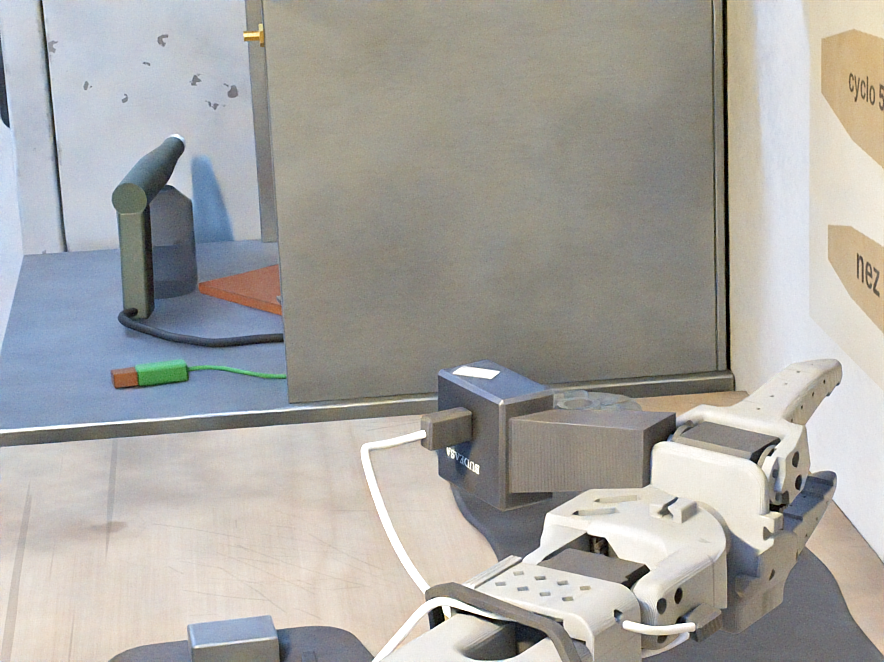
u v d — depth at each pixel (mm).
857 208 1509
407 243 1871
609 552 791
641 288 1904
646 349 1919
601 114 1861
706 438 818
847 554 1539
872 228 1478
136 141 2460
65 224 2475
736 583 807
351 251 1868
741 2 1813
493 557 1558
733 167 1880
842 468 1619
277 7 1809
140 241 2127
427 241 1873
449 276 1883
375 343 1891
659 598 742
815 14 1576
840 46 1521
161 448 1803
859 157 1496
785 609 1454
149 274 2143
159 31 2432
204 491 1706
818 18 1569
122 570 1565
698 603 762
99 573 1562
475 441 828
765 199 1781
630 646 731
